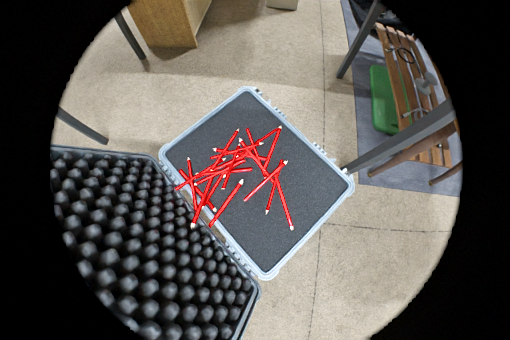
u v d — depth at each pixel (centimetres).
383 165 62.8
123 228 30.4
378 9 49.6
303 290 59.9
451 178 71.6
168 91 82.4
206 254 41.5
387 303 57.8
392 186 70.3
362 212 67.9
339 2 106.9
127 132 76.2
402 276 60.7
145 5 66.2
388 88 81.3
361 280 60.7
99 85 84.0
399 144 39.3
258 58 88.7
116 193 36.8
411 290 58.7
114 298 20.1
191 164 56.5
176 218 44.7
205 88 82.9
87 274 19.3
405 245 64.1
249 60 88.2
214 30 94.8
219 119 61.1
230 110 62.2
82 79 85.9
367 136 76.5
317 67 87.7
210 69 86.3
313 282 60.7
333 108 80.9
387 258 62.8
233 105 62.7
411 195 69.9
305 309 58.0
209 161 56.8
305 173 56.2
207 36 93.3
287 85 84.0
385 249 63.8
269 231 51.2
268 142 59.0
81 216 25.7
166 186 49.5
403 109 62.5
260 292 43.4
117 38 94.9
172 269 30.4
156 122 77.6
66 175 28.2
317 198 54.0
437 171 72.5
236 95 63.2
